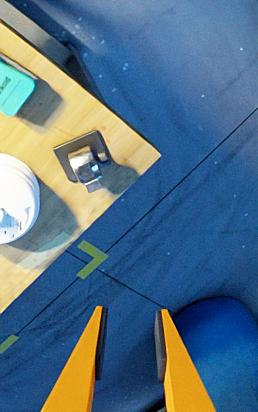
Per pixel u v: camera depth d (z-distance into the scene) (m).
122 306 2.078
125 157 0.668
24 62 0.555
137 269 1.961
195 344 1.968
